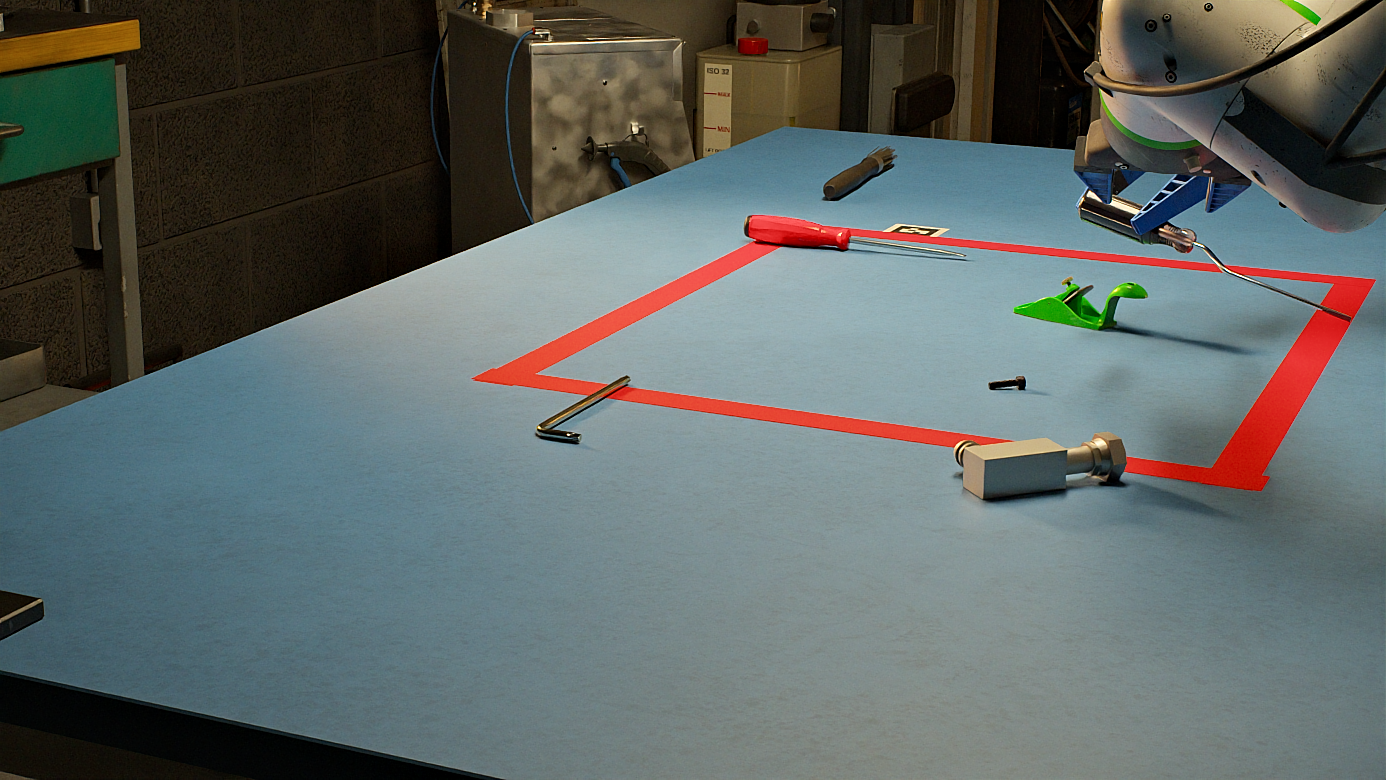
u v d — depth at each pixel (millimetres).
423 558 1309
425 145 4371
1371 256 2176
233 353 1759
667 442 1542
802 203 2404
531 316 1891
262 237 3889
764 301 1957
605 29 3196
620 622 1215
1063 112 6475
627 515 1390
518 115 3119
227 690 1119
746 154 2706
